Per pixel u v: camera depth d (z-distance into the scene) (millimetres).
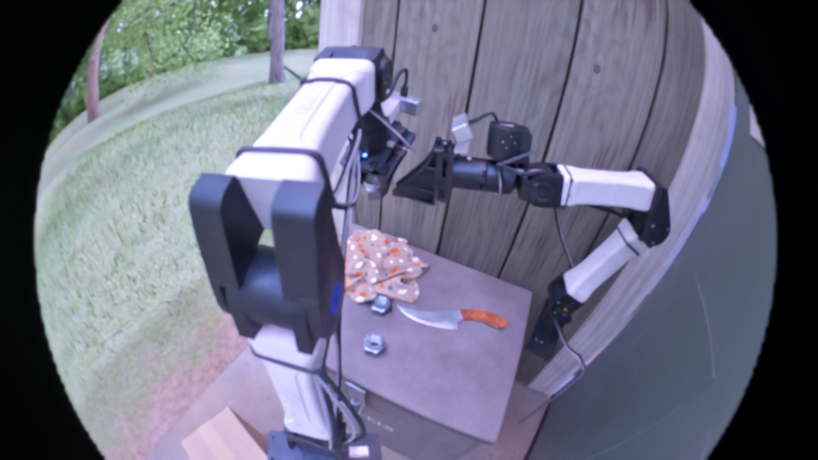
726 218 310
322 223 153
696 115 345
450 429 463
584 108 487
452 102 615
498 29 475
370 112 344
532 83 512
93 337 791
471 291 739
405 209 845
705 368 236
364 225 955
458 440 510
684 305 393
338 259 201
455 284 754
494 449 831
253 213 180
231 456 492
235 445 520
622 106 441
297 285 163
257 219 187
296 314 179
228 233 153
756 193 189
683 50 284
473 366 564
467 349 598
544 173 421
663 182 467
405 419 552
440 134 673
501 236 750
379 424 649
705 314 303
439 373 547
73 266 1061
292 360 210
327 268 175
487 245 786
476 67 546
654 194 362
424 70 597
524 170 425
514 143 404
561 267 712
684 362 307
